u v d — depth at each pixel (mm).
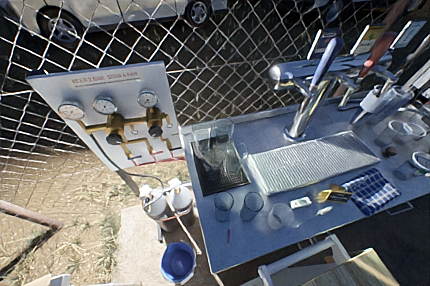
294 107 1030
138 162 837
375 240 1466
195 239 1433
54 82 469
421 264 1371
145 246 1393
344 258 668
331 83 661
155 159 799
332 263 788
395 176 810
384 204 721
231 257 599
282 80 579
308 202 707
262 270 630
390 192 752
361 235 1487
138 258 1344
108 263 1315
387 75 630
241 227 658
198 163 811
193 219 1408
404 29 588
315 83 514
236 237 636
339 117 1045
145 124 670
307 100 565
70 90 496
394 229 1524
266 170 780
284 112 1039
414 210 1630
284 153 839
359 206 716
